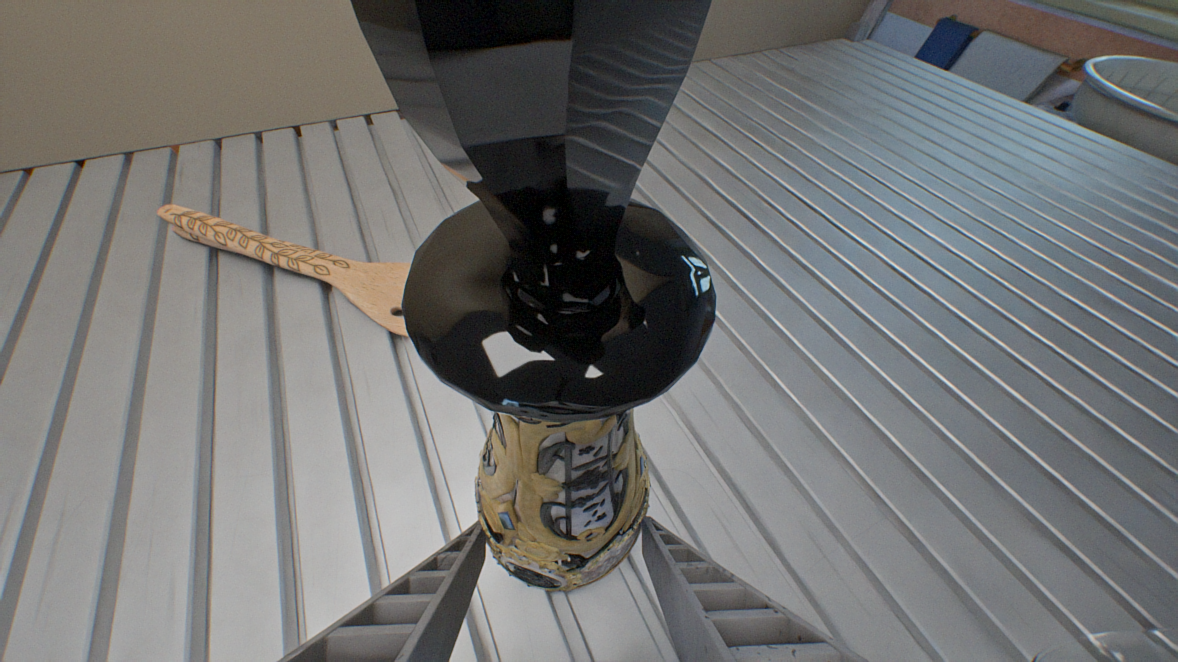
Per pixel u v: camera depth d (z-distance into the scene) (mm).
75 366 271
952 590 222
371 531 225
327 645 84
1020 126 573
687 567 113
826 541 225
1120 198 467
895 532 230
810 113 561
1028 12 1107
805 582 212
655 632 205
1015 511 241
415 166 427
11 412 243
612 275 51
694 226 391
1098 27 1012
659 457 248
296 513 218
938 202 441
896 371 299
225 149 426
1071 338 329
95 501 216
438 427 252
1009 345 320
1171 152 691
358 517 219
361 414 255
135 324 286
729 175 451
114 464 228
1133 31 970
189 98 402
